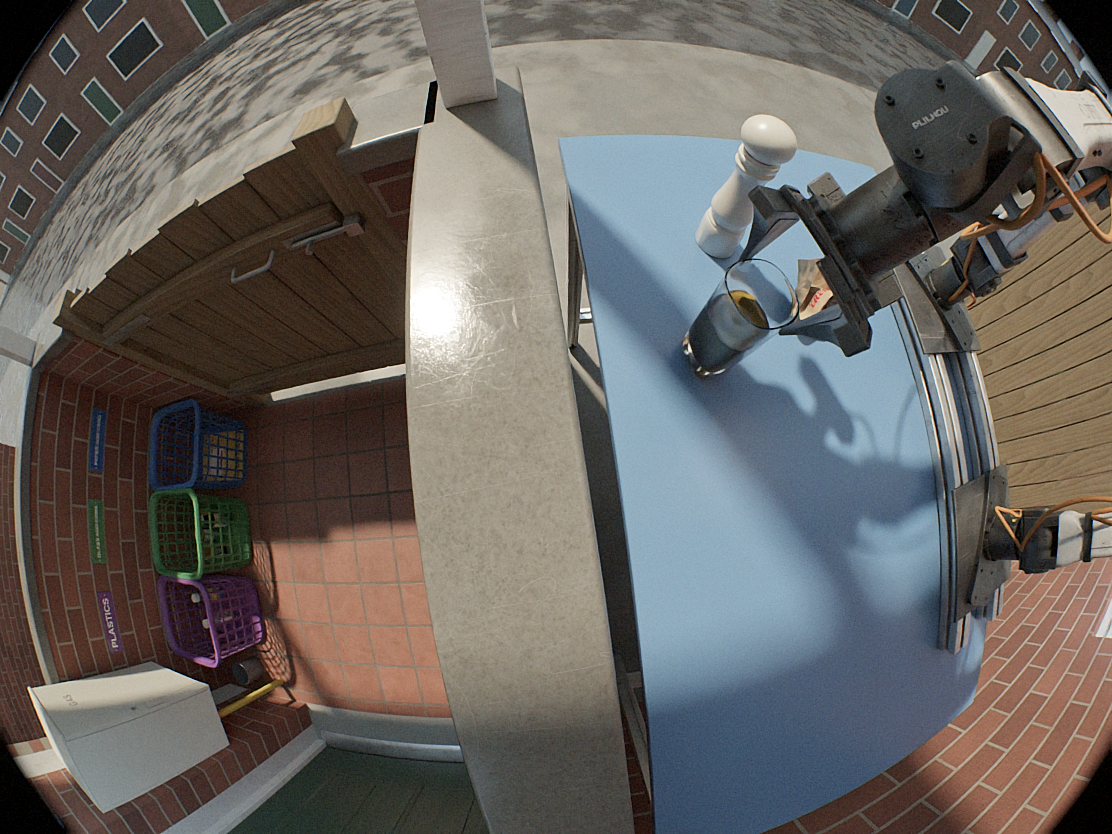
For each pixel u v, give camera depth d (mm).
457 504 281
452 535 276
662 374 410
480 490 283
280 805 550
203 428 1242
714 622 355
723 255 434
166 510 956
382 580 1123
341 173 419
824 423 396
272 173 391
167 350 714
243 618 1078
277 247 512
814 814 350
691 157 481
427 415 295
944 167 78
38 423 393
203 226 419
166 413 973
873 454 386
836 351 414
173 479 1040
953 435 352
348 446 1216
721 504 381
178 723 462
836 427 394
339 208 485
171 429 1062
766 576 363
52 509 418
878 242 159
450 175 348
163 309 523
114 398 759
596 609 263
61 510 458
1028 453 782
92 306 407
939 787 220
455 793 792
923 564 352
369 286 755
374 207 506
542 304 312
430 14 238
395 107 384
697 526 377
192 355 789
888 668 324
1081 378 462
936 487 371
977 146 61
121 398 794
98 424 674
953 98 59
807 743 311
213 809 359
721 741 322
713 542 373
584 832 215
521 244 325
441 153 356
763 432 395
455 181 345
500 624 262
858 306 175
